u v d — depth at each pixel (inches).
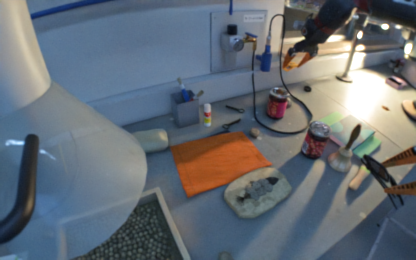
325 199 19.90
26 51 4.99
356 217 17.83
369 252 37.80
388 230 45.40
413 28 17.85
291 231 17.46
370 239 44.44
